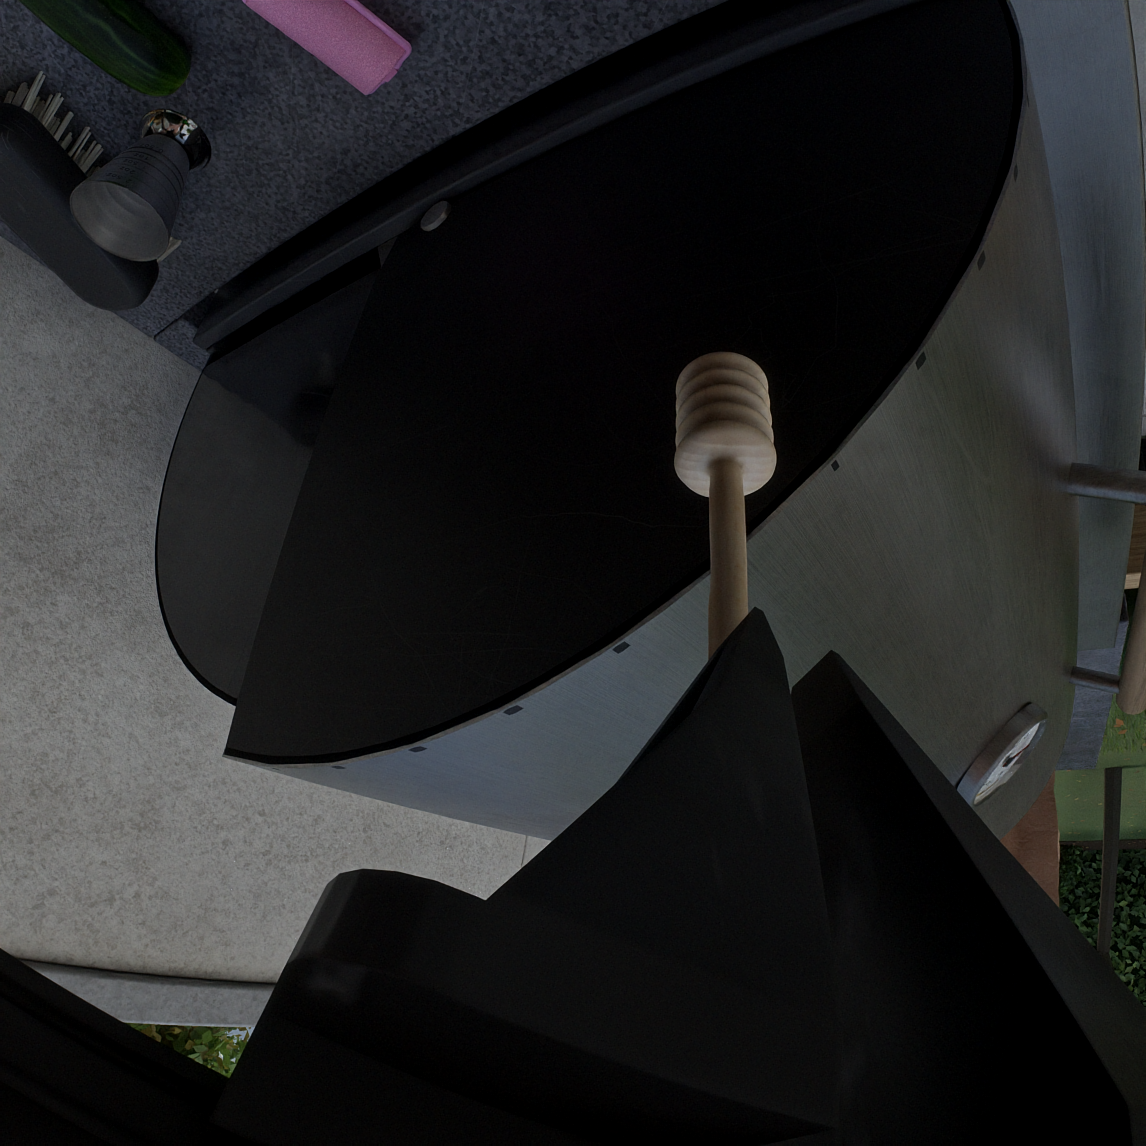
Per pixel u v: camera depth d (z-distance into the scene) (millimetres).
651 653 185
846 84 217
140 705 501
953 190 175
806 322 185
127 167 310
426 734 200
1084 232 291
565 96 311
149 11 270
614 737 217
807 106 223
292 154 359
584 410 219
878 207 188
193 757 530
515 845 830
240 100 328
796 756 67
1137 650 434
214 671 299
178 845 509
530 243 279
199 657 312
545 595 196
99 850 458
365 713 217
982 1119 51
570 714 198
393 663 219
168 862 500
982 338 180
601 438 209
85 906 441
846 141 206
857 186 195
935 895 69
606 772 240
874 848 80
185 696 532
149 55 272
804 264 194
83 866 446
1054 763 689
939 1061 58
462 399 257
